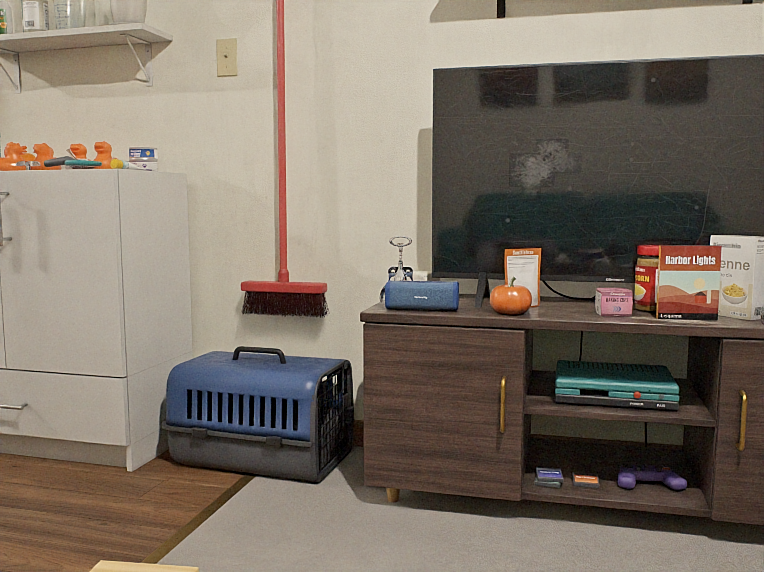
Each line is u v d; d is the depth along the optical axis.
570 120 1.774
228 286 2.276
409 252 2.111
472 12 1.985
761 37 1.808
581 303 1.856
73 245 1.939
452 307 1.711
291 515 1.721
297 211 2.186
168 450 2.172
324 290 2.132
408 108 2.062
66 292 1.962
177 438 2.004
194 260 2.296
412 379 1.688
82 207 1.918
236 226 2.245
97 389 1.972
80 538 1.598
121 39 2.197
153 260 2.073
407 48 2.043
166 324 2.151
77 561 1.494
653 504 1.598
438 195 1.880
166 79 2.249
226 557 1.516
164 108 2.262
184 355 2.258
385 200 2.111
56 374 2.002
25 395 2.039
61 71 2.344
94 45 2.278
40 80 2.369
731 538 1.593
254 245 2.236
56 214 1.942
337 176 2.141
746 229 1.698
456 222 1.876
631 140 1.742
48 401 2.020
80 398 1.990
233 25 2.171
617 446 1.980
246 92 2.185
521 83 1.794
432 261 1.906
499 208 1.843
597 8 1.901
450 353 1.657
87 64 2.316
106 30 2.095
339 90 2.109
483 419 1.655
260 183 2.207
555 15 1.930
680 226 1.736
